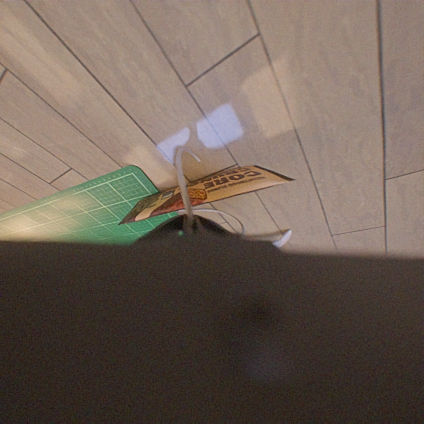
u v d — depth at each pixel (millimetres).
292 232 203
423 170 131
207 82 107
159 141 139
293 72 99
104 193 188
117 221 224
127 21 92
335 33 86
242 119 120
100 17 92
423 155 123
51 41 101
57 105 128
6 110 135
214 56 98
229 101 113
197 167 153
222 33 91
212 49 96
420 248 197
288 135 124
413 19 80
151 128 132
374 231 185
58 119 135
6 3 92
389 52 89
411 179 137
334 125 116
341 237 199
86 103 124
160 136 136
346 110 109
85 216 224
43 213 231
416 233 180
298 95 106
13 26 98
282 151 133
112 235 252
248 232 213
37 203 216
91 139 145
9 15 95
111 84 114
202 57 99
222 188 108
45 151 159
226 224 206
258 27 88
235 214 191
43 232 270
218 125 125
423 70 92
